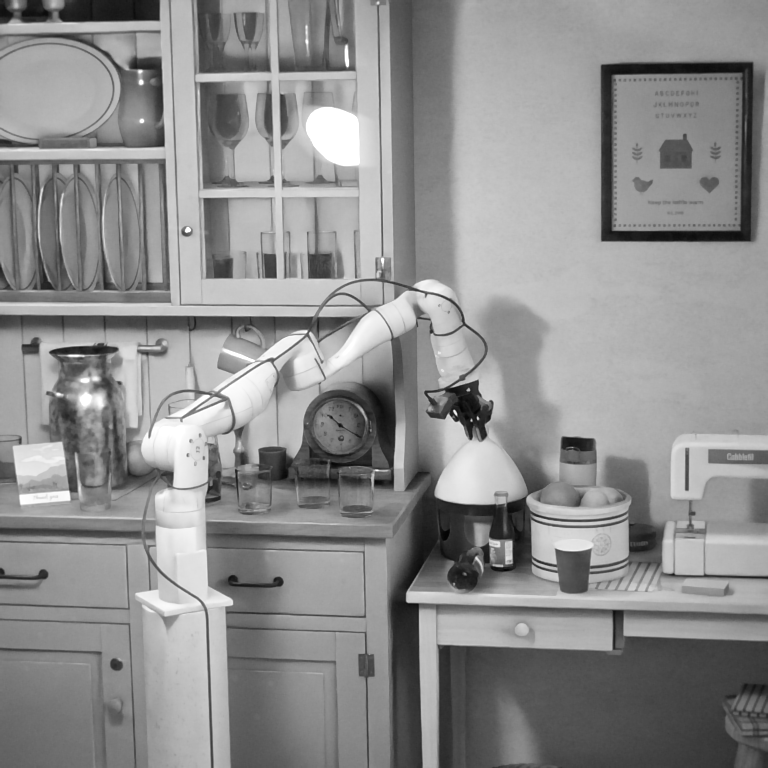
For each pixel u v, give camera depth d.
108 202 4.135
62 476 4.069
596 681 4.335
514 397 4.257
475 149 4.178
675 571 3.907
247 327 4.105
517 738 4.392
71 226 4.178
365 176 3.923
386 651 3.889
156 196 4.287
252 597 3.921
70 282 4.256
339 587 3.884
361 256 3.953
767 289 4.117
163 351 4.343
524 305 4.218
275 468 4.220
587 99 4.117
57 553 3.982
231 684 3.965
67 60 4.263
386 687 3.902
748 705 3.871
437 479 4.321
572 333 4.209
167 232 4.297
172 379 4.354
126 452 4.190
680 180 4.101
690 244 4.130
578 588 3.796
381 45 3.871
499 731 4.397
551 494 3.943
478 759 4.417
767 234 4.098
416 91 4.180
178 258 4.025
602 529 3.851
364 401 4.151
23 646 4.032
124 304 4.081
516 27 4.118
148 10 4.218
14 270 4.224
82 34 4.254
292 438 4.327
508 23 4.119
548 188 4.164
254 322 4.296
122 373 4.299
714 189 4.092
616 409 4.221
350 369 4.275
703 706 4.300
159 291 4.093
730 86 4.041
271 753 3.976
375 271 3.952
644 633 3.792
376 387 4.271
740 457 3.877
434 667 3.875
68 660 4.026
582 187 4.151
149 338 4.347
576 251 4.177
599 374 4.214
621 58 4.089
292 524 3.847
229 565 3.918
